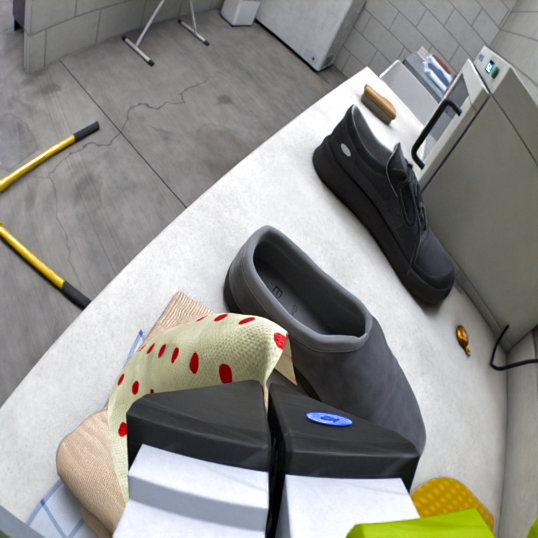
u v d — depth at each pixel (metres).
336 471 0.052
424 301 0.508
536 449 0.371
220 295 0.342
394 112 0.767
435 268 0.477
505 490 0.392
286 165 0.496
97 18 1.722
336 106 0.687
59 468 0.173
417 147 0.571
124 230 1.357
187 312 0.302
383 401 0.292
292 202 0.462
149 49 2.065
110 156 1.494
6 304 0.949
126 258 1.304
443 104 0.506
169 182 1.594
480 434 0.432
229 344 0.136
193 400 0.067
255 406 0.074
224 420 0.058
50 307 1.049
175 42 2.247
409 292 0.498
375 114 0.783
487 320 0.592
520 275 0.511
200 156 1.776
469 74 0.587
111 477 0.177
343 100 0.724
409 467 0.053
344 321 0.357
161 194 1.538
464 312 0.563
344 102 0.721
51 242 1.156
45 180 1.255
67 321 1.065
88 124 1.516
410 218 0.476
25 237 1.098
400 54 2.998
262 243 0.352
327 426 0.065
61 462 0.174
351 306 0.326
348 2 2.531
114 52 1.888
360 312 0.317
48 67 1.560
